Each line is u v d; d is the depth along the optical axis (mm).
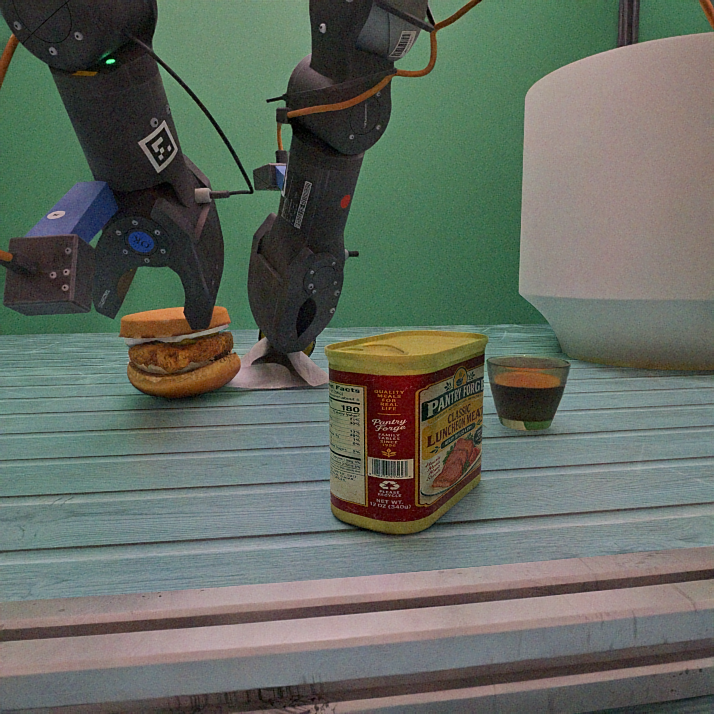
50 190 1061
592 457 354
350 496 258
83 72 332
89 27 301
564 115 645
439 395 253
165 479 322
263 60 1077
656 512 273
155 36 1044
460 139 1151
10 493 302
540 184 694
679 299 589
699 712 148
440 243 1179
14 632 141
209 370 505
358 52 414
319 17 416
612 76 593
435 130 1141
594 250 630
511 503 286
